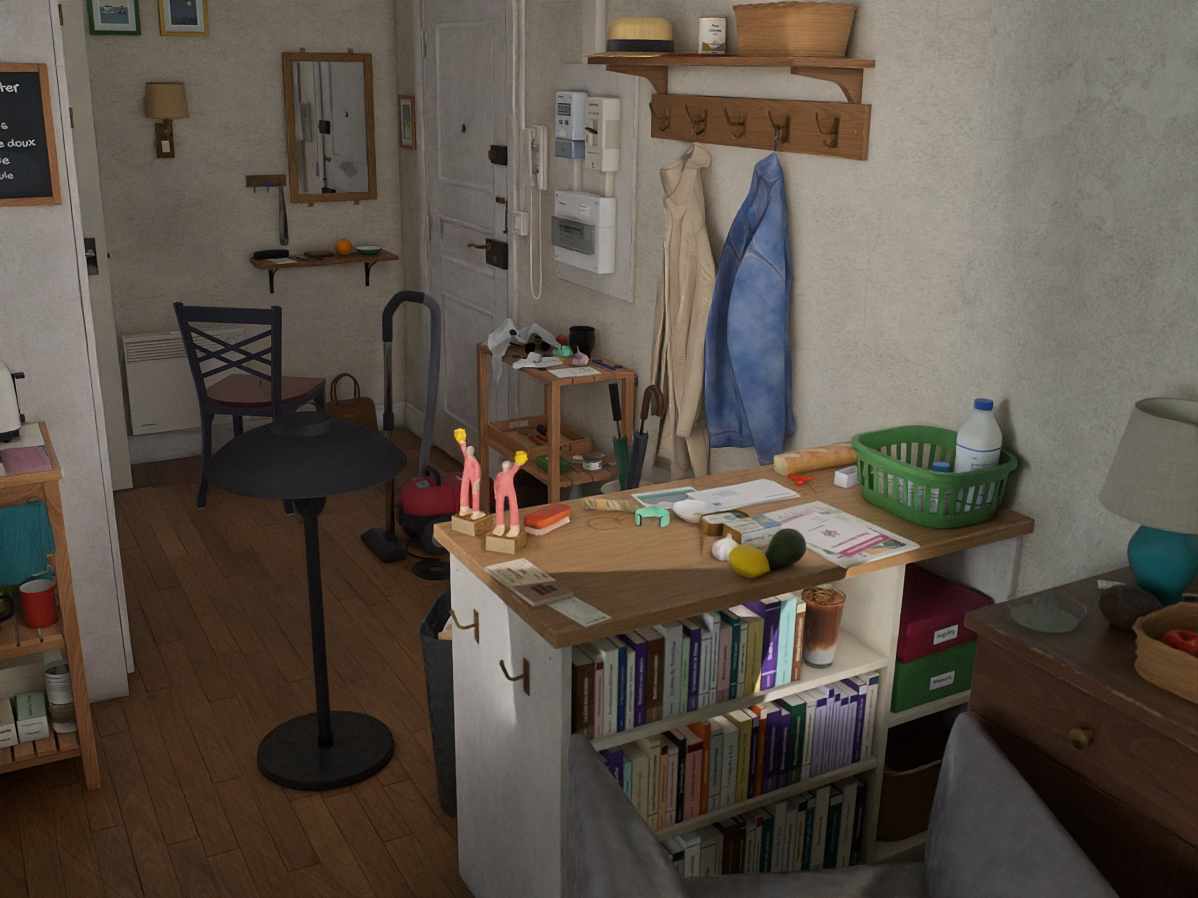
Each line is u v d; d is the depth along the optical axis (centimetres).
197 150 509.7
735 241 308.4
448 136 498.6
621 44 317.9
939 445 263.9
